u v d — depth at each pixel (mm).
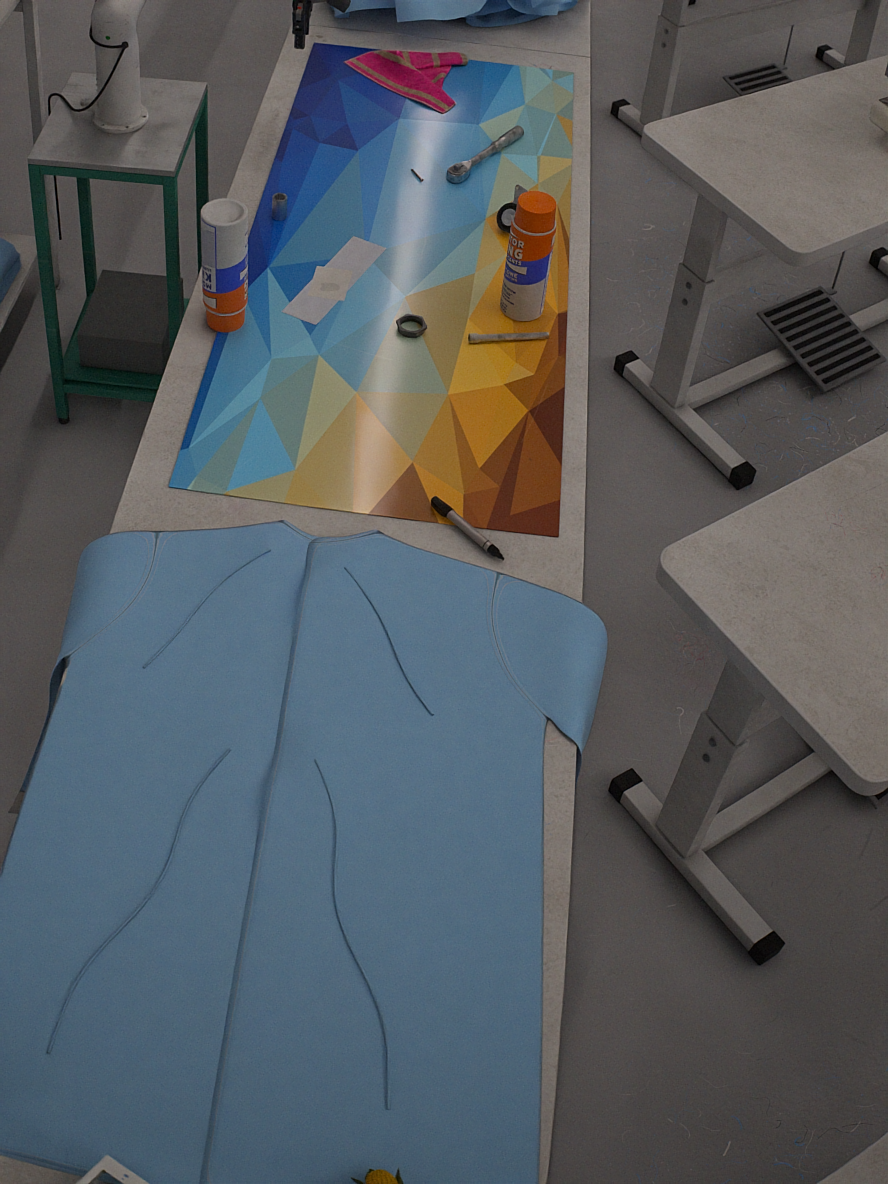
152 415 2424
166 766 1878
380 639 2088
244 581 2153
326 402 2480
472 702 2010
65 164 2966
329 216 2906
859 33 5021
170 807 1827
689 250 3366
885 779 1927
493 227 2919
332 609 2121
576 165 3127
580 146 3189
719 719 2354
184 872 1748
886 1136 1440
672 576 2226
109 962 1625
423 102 3266
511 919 1731
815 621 2165
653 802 2679
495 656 2078
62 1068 1485
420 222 2913
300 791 1861
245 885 1742
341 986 1634
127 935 1661
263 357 2559
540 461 2406
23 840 1756
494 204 2982
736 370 3732
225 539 2218
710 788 2428
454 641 2096
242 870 1760
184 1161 1400
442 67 3400
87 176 2983
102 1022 1552
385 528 2266
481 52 3491
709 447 3496
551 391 2545
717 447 3493
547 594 2176
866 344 3837
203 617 2093
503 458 2405
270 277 2738
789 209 3062
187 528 2232
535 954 1690
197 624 2081
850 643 2132
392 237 2866
